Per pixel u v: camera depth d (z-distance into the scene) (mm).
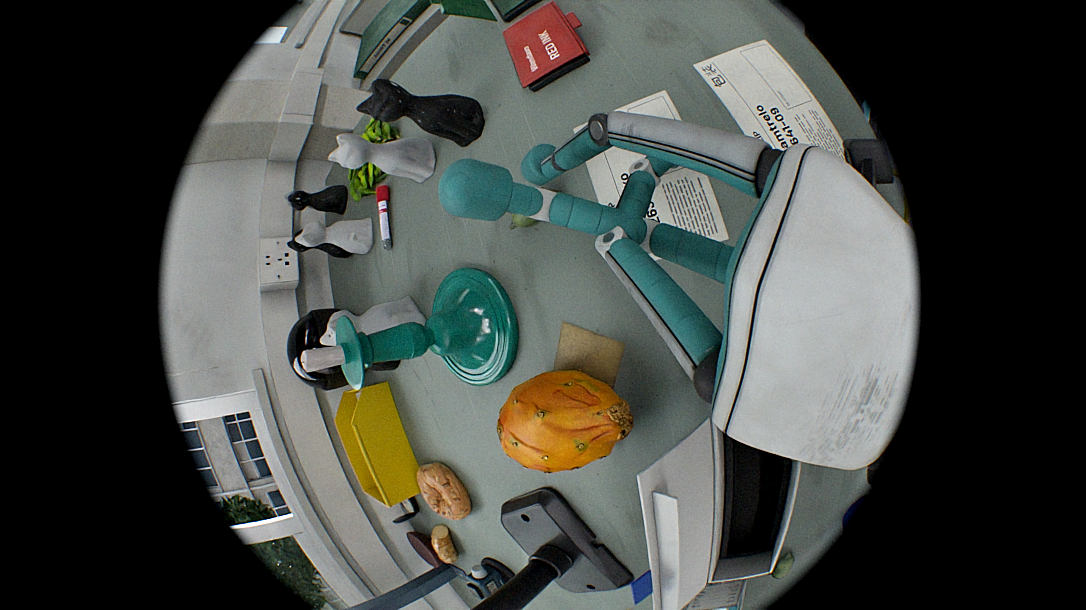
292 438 350
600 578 201
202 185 260
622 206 137
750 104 129
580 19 183
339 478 391
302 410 386
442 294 283
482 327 248
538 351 239
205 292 276
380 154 245
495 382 268
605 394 175
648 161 144
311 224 301
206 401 255
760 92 122
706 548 117
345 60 610
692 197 164
